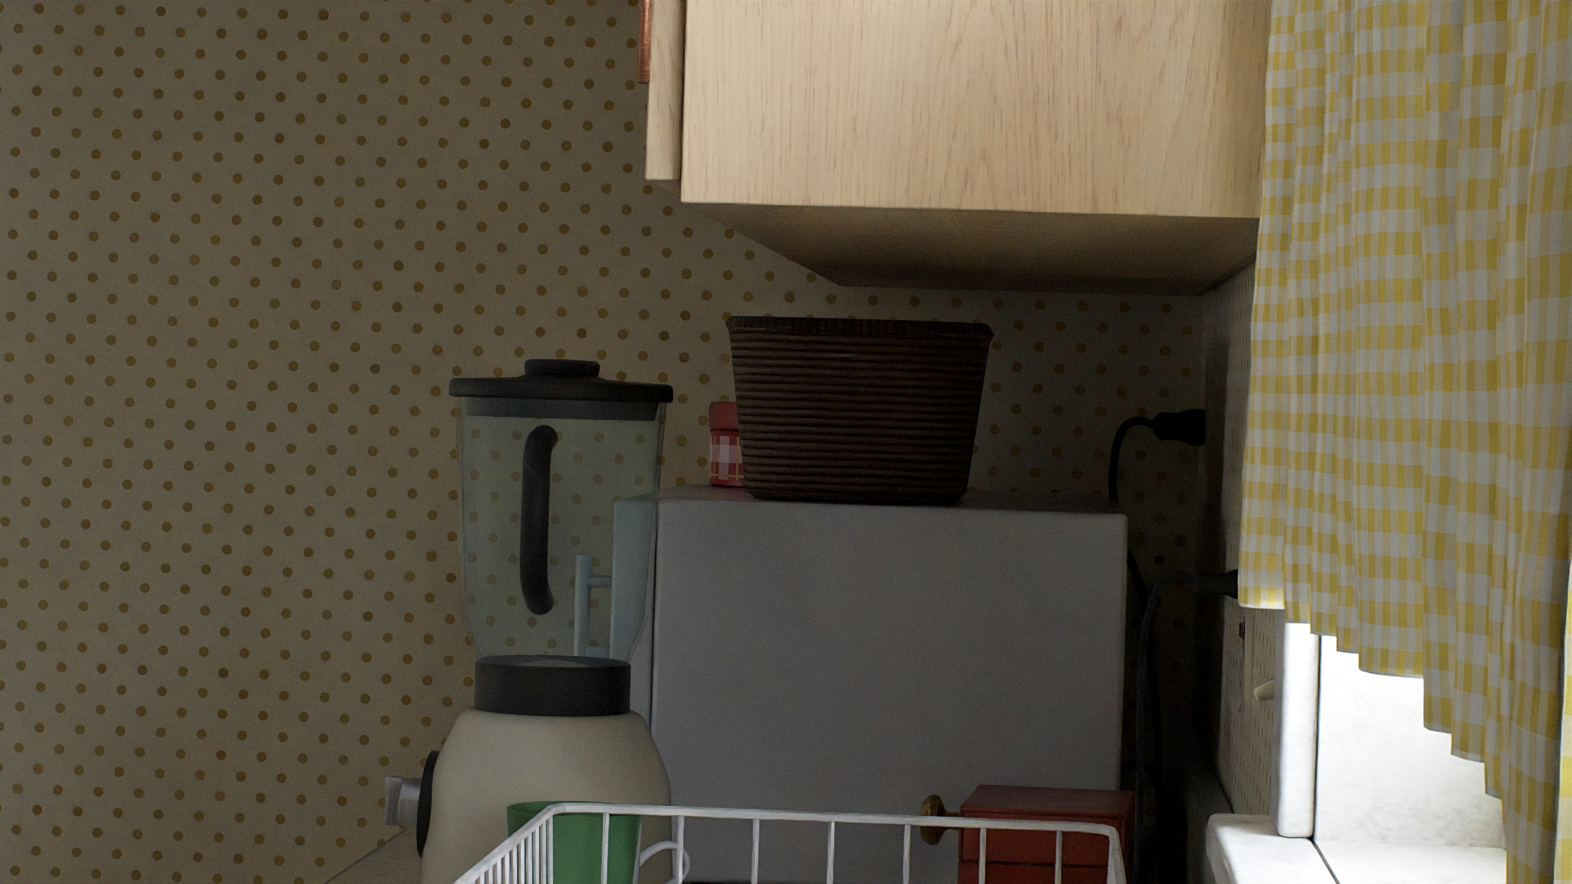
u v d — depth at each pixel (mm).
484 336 3164
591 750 2346
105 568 3191
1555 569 659
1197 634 3024
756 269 3147
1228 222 1815
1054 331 3128
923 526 2578
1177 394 3121
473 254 3164
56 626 3195
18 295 3194
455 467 3168
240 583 3183
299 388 3177
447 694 3170
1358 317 1287
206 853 3188
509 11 3160
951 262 2485
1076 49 1771
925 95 1776
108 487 3190
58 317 3192
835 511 2583
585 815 2183
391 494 3172
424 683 3172
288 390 3178
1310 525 1538
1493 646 877
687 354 3152
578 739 2346
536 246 3160
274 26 3175
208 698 3186
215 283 3181
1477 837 1671
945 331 2611
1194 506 3122
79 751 3195
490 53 3161
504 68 3161
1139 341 3123
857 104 1779
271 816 3183
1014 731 2575
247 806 3184
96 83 3187
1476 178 960
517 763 2337
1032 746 2575
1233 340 2579
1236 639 2414
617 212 3155
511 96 3160
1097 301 3126
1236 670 2402
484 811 2337
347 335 3173
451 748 2376
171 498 3186
